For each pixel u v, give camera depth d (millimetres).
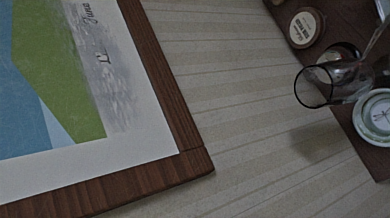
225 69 461
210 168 333
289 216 379
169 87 362
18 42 310
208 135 382
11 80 287
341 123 523
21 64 300
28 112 280
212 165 336
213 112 405
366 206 458
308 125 490
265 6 618
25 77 295
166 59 413
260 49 532
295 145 451
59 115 292
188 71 421
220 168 366
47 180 259
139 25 390
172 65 413
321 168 453
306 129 482
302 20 520
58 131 284
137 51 379
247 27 548
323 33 512
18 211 231
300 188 412
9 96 279
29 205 236
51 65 314
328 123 519
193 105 395
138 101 343
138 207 296
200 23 488
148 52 374
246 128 420
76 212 249
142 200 302
